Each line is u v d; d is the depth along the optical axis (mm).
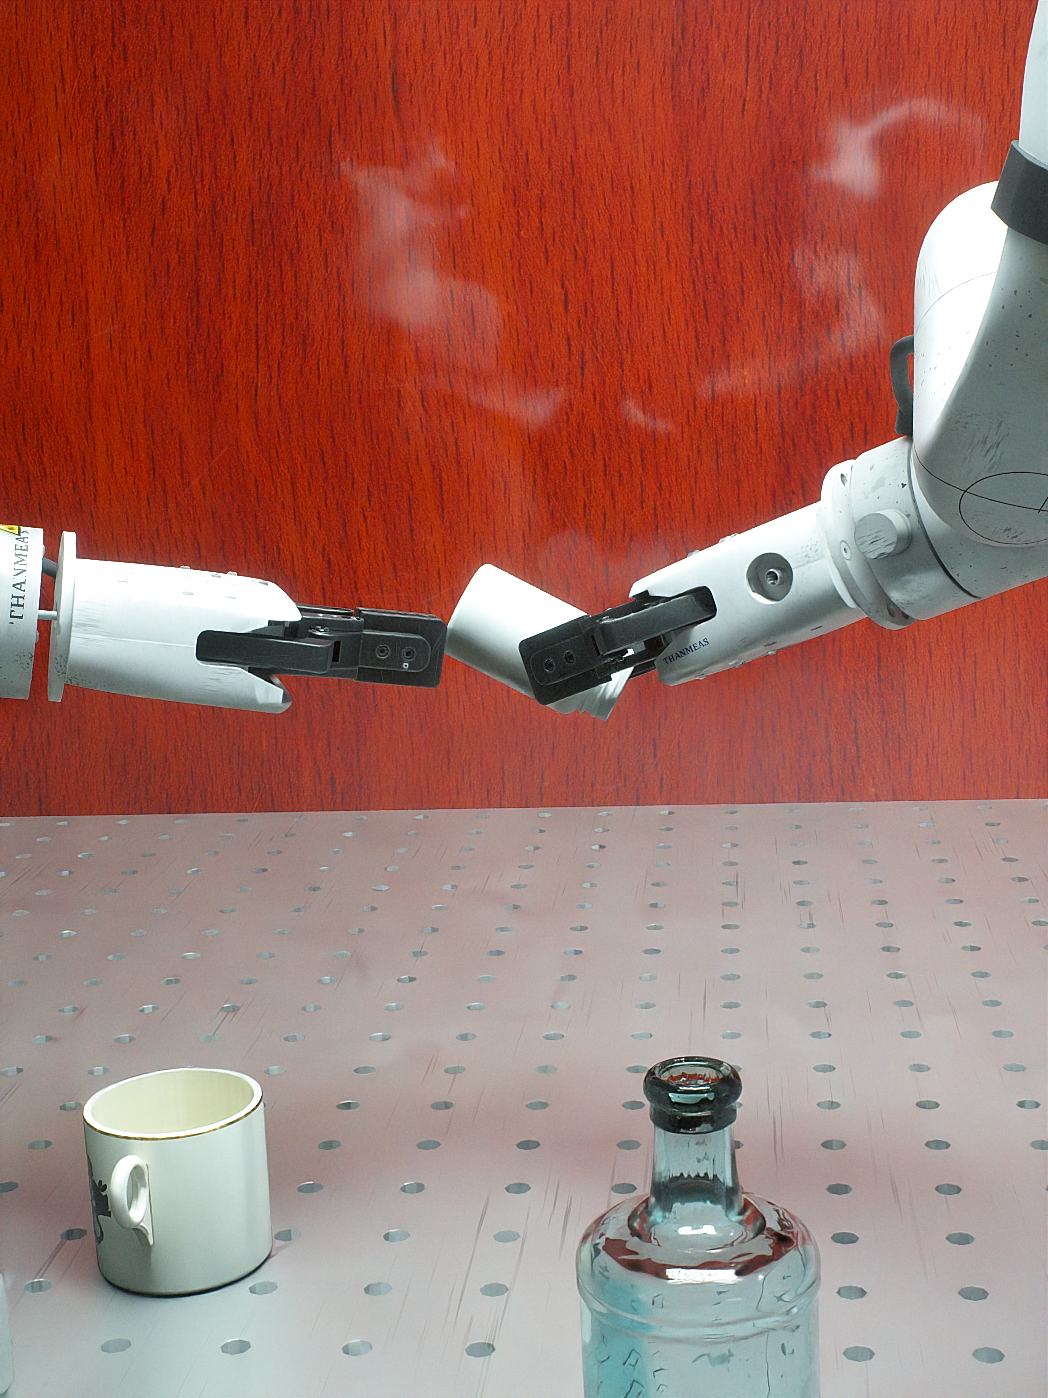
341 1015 1209
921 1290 850
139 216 1610
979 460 679
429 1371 803
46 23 1587
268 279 1610
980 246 724
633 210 1572
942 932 1312
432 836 1602
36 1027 1212
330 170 1588
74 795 1715
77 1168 1009
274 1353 823
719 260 1573
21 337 1640
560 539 1630
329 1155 1011
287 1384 799
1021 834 1533
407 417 1622
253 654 858
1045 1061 1091
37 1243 930
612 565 1630
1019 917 1336
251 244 1606
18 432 1656
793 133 1548
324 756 1686
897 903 1377
